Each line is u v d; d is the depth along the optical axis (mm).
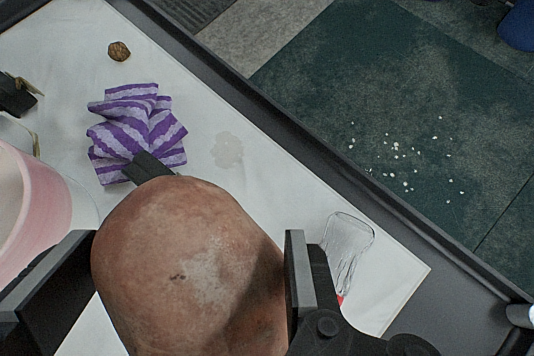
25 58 440
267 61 1474
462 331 330
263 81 1439
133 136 354
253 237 114
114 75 431
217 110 414
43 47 445
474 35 1508
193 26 1531
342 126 1364
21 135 403
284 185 380
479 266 334
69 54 442
